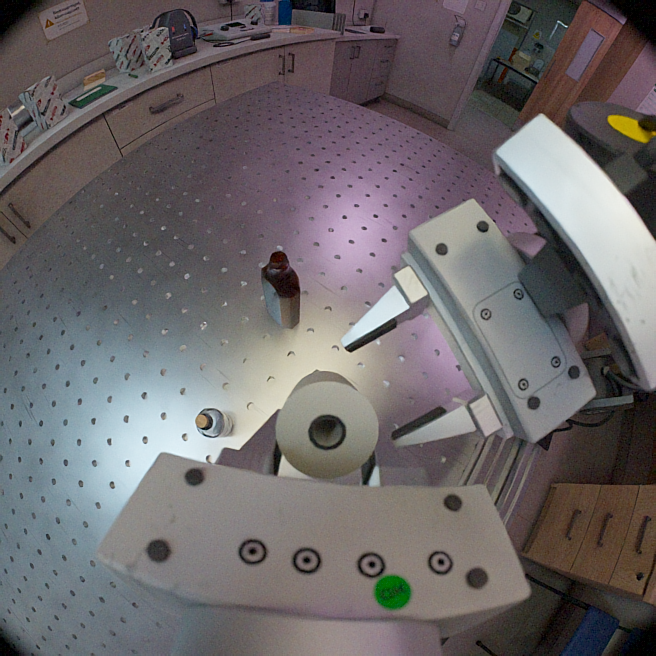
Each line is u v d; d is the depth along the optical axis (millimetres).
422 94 2067
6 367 346
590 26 875
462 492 73
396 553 55
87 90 565
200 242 491
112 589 245
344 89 1701
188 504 61
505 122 2734
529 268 91
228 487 69
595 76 840
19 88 397
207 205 531
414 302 124
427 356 447
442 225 116
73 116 471
